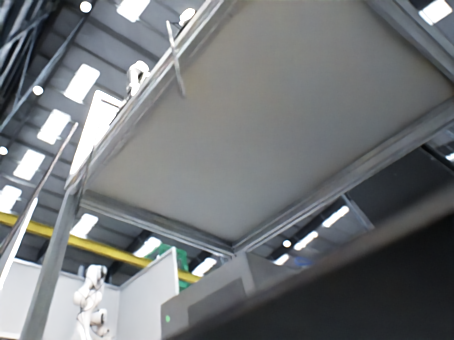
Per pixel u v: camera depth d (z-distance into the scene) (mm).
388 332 318
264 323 296
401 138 933
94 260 20743
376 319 296
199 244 1222
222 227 1231
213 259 22121
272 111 885
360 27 738
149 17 12868
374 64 800
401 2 653
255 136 942
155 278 2995
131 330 2898
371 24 734
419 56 788
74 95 14753
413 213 206
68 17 12966
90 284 2360
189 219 1194
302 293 258
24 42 10643
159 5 12479
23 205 17700
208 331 306
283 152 986
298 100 864
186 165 1012
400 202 1016
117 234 19490
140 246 20574
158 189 1083
